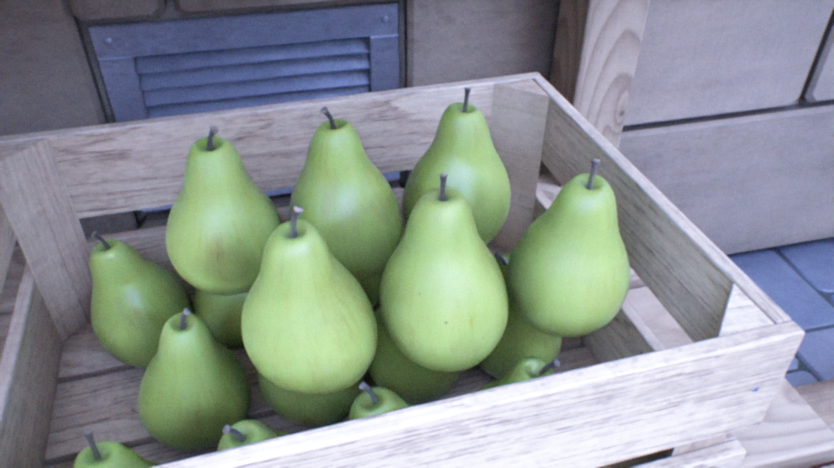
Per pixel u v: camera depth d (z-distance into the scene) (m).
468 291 0.337
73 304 0.523
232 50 0.650
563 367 0.508
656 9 0.707
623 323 0.465
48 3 0.567
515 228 0.600
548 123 0.525
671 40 0.733
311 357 0.324
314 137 0.391
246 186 0.384
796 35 0.769
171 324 0.403
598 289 0.354
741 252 0.996
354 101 0.509
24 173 0.455
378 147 0.539
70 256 0.507
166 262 0.547
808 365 0.824
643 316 0.571
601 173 0.460
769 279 0.946
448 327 0.340
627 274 0.368
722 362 0.315
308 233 0.312
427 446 0.290
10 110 0.610
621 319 0.467
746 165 0.872
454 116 0.403
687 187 0.870
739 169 0.873
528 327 0.458
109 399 0.483
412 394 0.454
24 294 0.472
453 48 0.678
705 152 0.842
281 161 0.522
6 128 0.618
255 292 0.328
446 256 0.332
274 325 0.321
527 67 0.710
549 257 0.356
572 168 0.499
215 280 0.390
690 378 0.316
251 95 0.671
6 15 0.565
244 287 0.403
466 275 0.336
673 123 0.815
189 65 0.641
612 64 0.648
